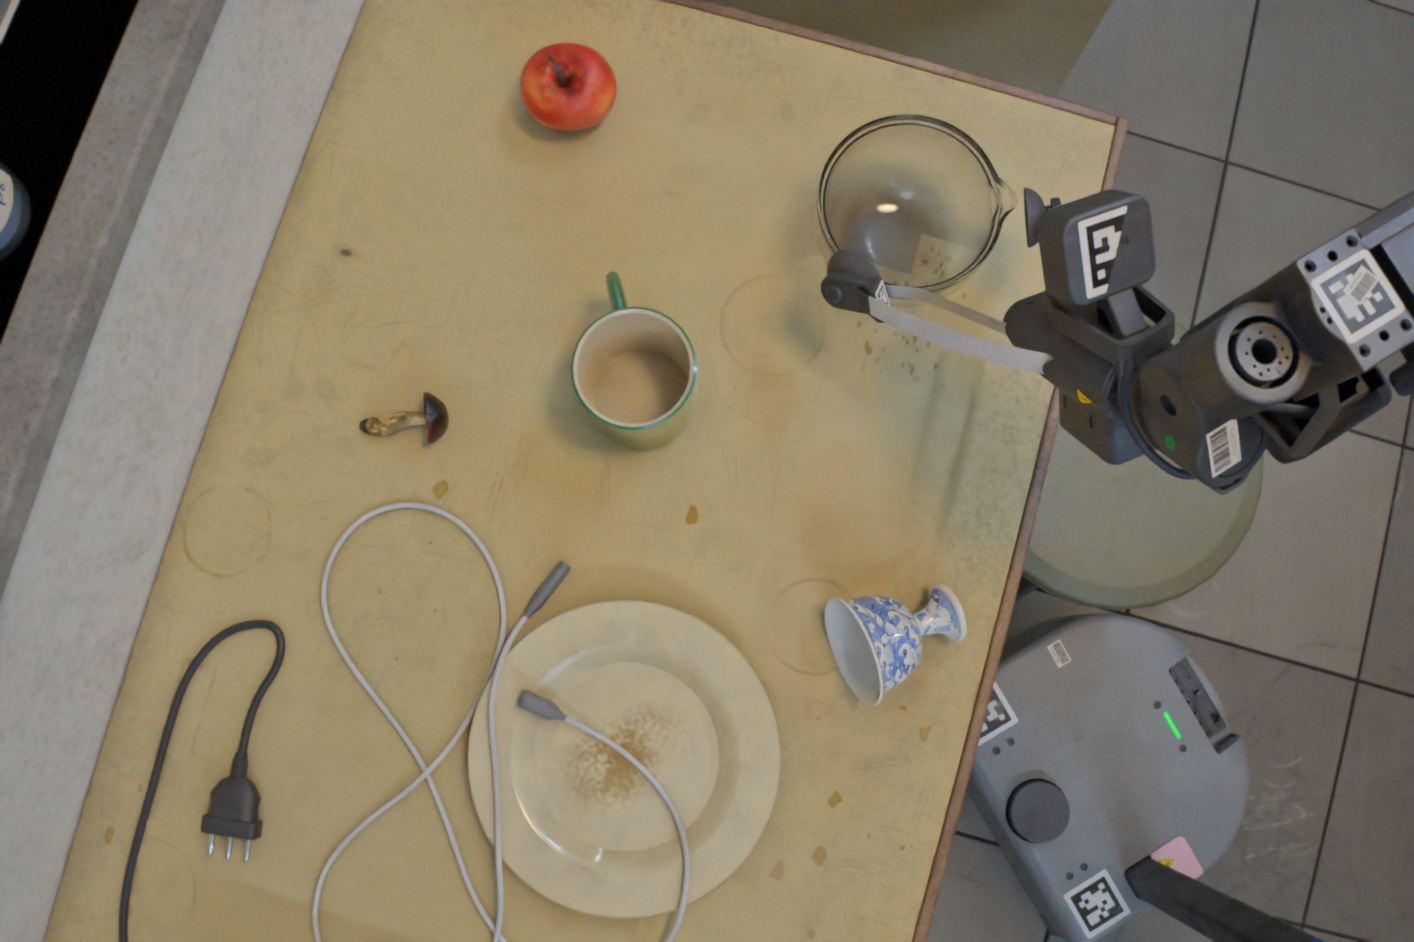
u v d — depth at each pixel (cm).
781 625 80.3
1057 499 110.3
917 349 83.2
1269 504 157.8
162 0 60.1
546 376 82.7
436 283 83.6
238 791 76.7
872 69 86.5
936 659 80.0
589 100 80.6
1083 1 101.3
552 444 82.0
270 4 73.8
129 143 58.8
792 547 81.1
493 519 81.1
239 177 76.8
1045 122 86.0
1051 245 57.2
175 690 79.1
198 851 77.5
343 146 85.2
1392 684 154.2
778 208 84.7
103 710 77.9
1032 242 76.1
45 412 57.1
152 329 71.5
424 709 79.1
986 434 82.4
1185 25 168.4
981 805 143.1
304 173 84.8
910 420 82.5
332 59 85.1
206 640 79.6
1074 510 110.1
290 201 84.5
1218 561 109.9
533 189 84.8
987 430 82.4
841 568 80.9
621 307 75.1
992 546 81.2
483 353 82.9
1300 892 150.0
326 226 84.2
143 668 79.3
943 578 80.9
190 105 68.3
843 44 86.7
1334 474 158.5
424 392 79.8
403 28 86.6
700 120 85.7
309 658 79.5
